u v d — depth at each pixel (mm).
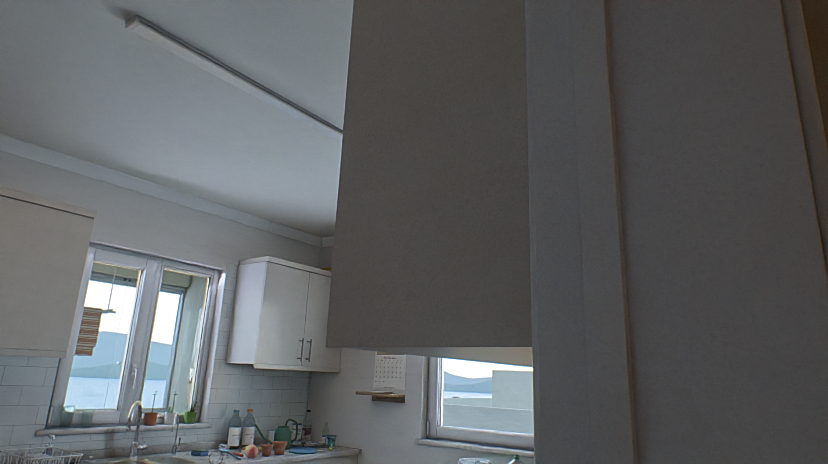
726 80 417
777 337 359
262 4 1794
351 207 742
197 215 3859
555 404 435
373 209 717
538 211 485
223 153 3029
